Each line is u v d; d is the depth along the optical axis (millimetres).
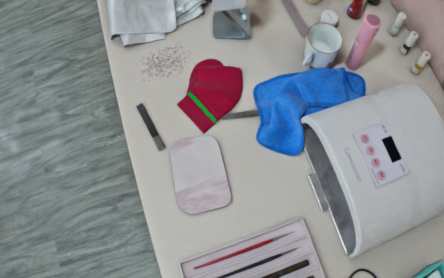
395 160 503
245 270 540
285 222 573
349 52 658
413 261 546
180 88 658
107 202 1357
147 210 579
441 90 662
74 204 1352
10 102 1513
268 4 730
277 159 610
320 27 649
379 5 737
